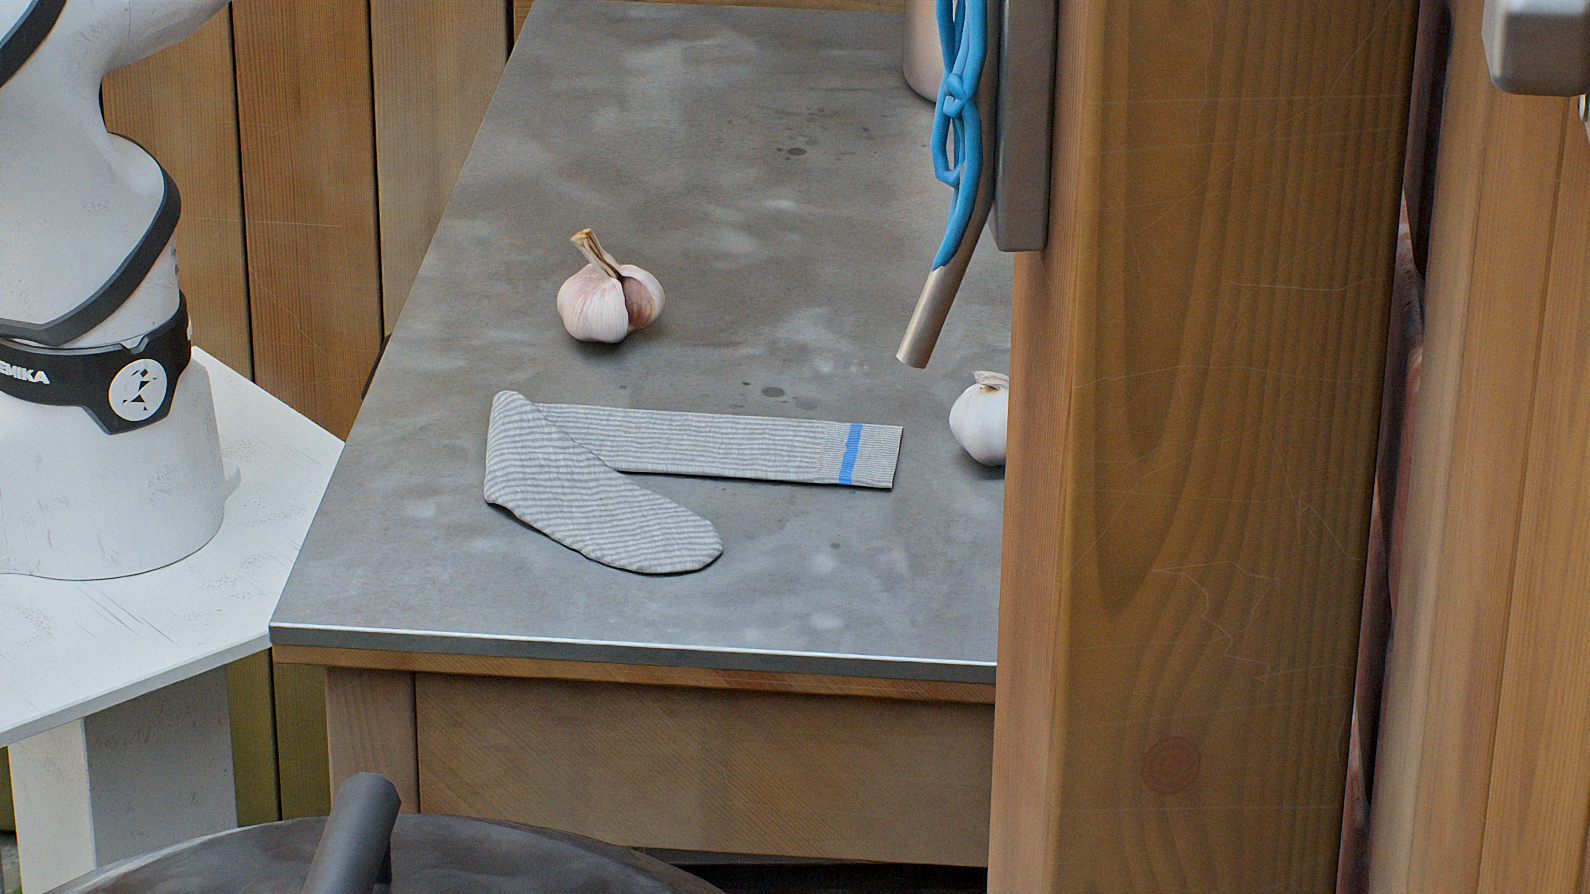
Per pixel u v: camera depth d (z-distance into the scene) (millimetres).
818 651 1758
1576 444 563
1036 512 892
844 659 1756
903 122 2338
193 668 2054
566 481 1890
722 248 2165
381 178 2750
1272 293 839
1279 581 875
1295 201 829
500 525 1865
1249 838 907
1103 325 838
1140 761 893
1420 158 859
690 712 1802
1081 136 818
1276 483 862
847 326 2074
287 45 2708
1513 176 663
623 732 1811
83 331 2069
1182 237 830
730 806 1825
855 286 2121
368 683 1811
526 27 2478
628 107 2355
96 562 2125
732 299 2104
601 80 2395
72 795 2213
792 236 2181
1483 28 556
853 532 1862
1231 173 824
